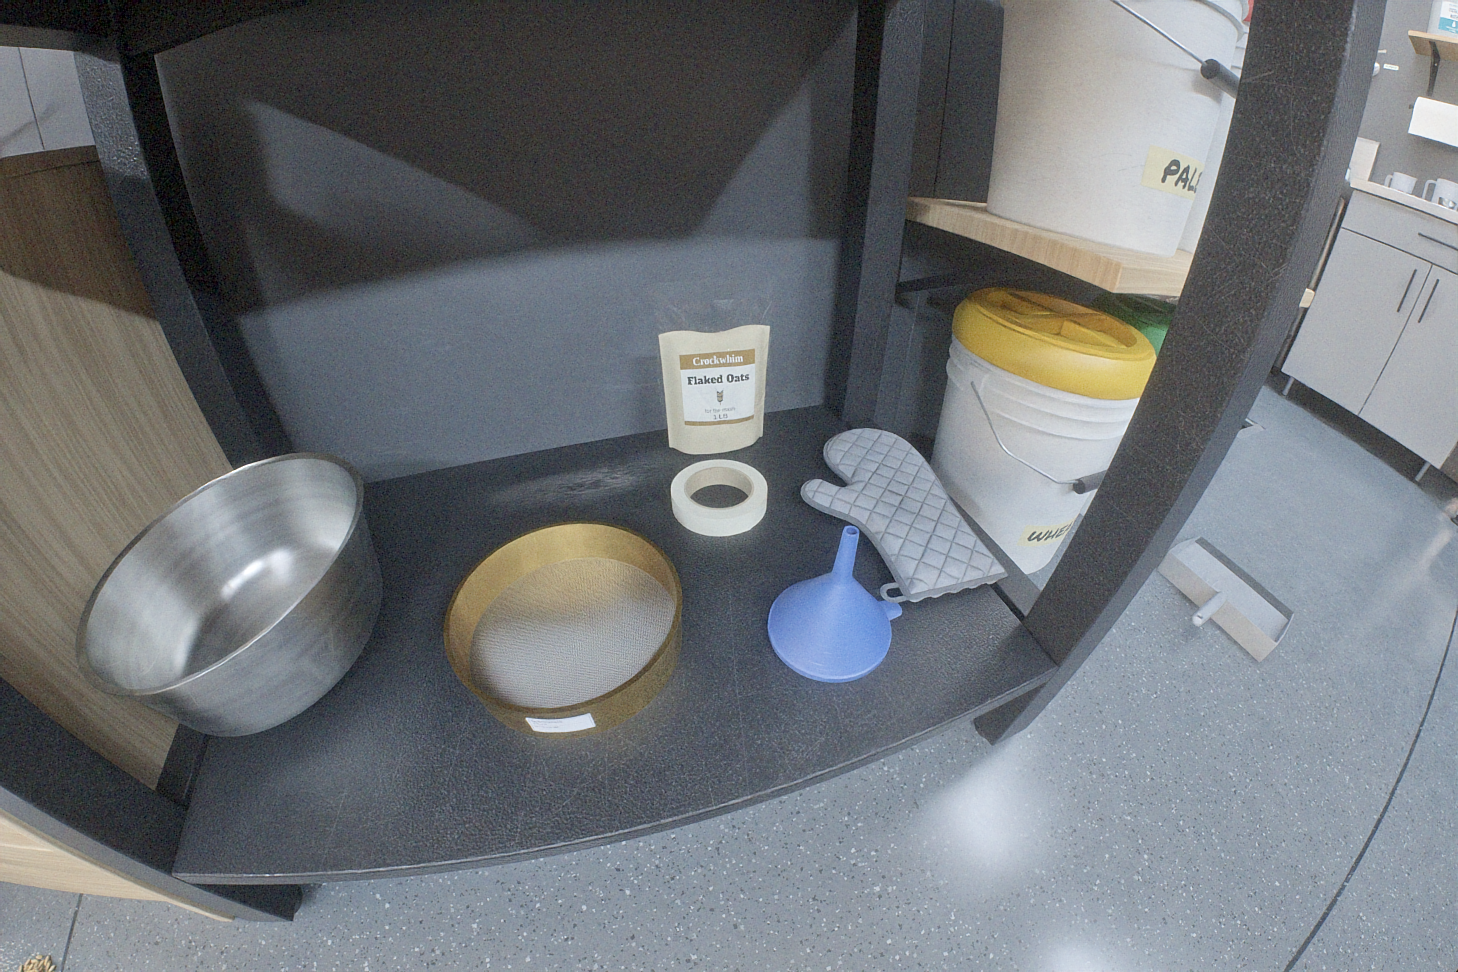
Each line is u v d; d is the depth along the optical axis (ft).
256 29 1.021
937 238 2.374
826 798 1.610
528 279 1.939
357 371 1.895
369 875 0.852
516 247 1.847
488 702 1.081
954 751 1.722
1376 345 3.235
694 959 1.179
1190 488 0.906
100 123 0.769
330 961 1.006
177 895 0.842
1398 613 1.852
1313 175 0.480
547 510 1.910
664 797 1.063
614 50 1.514
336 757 1.054
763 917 1.286
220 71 1.045
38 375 0.770
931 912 1.257
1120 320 2.054
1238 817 1.275
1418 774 1.085
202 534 1.287
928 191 2.204
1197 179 1.293
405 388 2.017
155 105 0.897
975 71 1.875
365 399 1.976
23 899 0.677
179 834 0.774
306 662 1.015
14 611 0.628
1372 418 3.422
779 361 2.546
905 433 3.128
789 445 2.278
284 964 0.952
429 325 1.903
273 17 1.024
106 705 0.863
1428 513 2.631
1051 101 1.339
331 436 2.007
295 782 0.975
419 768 1.068
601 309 2.115
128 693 0.673
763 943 1.219
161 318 1.193
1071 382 1.718
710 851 1.465
